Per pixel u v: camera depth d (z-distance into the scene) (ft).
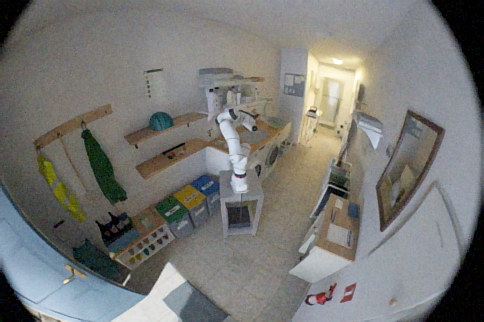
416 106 1.059
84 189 2.807
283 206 6.772
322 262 2.517
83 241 2.582
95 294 1.334
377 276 0.858
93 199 2.967
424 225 0.473
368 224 2.165
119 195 3.370
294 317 2.216
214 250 4.949
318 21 3.087
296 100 10.391
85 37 1.461
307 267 2.956
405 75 1.289
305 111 11.283
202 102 5.524
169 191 5.680
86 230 2.897
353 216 2.792
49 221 1.685
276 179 8.571
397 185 1.501
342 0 1.330
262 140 6.465
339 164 9.635
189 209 5.010
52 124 1.651
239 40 5.612
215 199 6.233
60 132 1.887
